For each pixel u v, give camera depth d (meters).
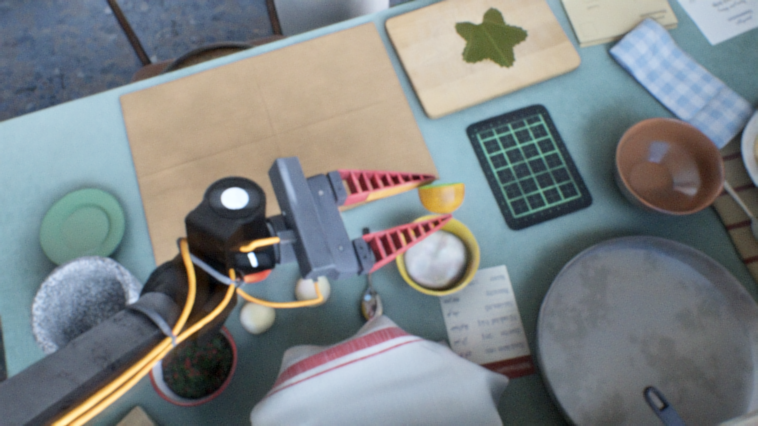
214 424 0.734
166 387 0.722
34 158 0.870
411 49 0.910
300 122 0.881
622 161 0.829
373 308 0.782
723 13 0.944
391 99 0.893
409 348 0.648
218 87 0.905
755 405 0.719
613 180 0.844
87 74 1.807
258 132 0.876
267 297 0.790
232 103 0.894
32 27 1.873
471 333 0.768
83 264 0.715
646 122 0.806
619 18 0.937
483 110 0.888
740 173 0.842
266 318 0.757
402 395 0.638
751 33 0.930
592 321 0.768
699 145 0.808
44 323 0.698
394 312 0.780
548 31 0.918
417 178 0.707
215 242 0.523
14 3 1.909
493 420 0.618
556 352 0.755
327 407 0.628
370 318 0.775
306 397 0.626
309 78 0.908
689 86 0.888
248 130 0.877
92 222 0.824
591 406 0.731
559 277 0.755
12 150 0.876
